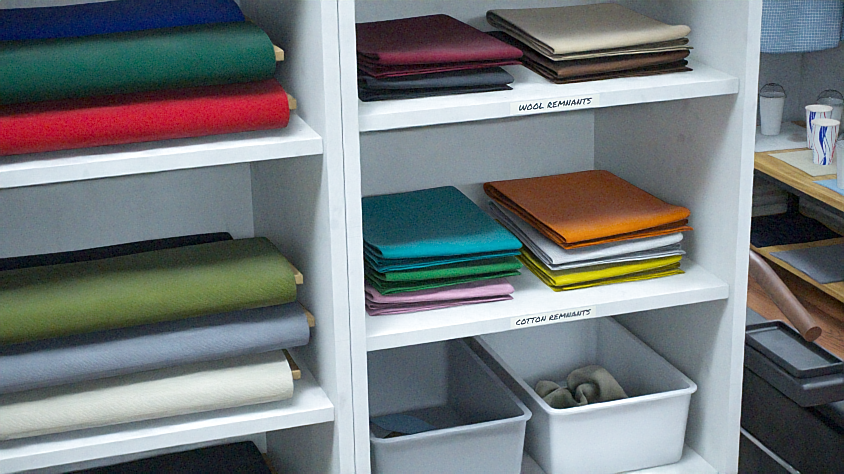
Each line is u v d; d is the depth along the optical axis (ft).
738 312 6.162
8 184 5.095
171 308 5.477
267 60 5.279
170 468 6.800
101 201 6.568
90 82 5.119
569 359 7.278
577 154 7.244
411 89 5.704
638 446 6.405
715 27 6.011
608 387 6.805
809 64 17.372
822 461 6.718
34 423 5.417
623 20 6.343
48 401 5.457
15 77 5.043
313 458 6.216
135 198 6.613
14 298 5.402
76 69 5.099
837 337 15.116
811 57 17.315
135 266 5.692
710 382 6.417
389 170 6.957
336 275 5.539
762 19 15.446
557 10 6.512
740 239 6.058
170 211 6.681
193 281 5.527
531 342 7.191
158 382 5.570
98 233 6.607
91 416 5.474
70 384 5.544
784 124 17.229
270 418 5.672
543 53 5.922
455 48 5.800
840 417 6.547
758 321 6.818
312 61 5.421
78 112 5.172
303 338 5.696
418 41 6.024
